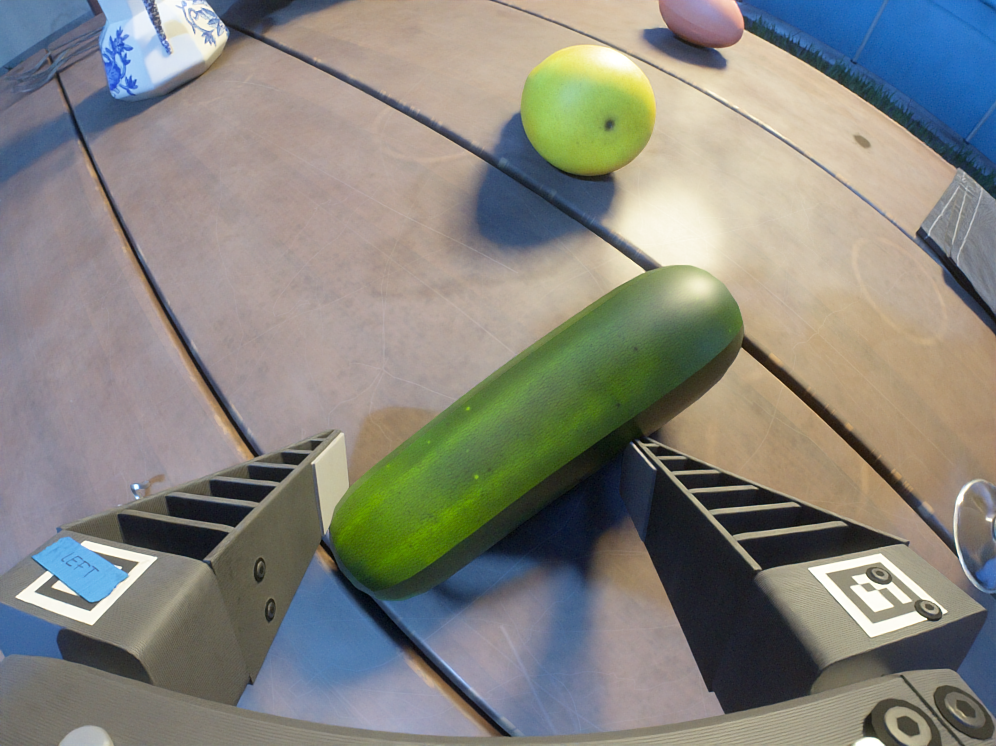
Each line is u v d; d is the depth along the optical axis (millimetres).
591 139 192
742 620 66
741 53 321
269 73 293
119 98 278
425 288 199
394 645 139
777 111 279
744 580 68
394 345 187
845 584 58
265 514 87
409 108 264
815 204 233
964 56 1461
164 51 261
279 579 91
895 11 1600
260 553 83
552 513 159
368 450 168
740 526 88
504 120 255
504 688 132
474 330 190
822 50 1984
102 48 242
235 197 229
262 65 300
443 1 347
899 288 208
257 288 200
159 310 199
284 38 323
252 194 229
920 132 1640
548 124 191
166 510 87
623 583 147
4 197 251
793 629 53
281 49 320
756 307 198
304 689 130
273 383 179
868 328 195
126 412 172
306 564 107
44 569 53
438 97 267
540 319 193
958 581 137
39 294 203
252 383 179
